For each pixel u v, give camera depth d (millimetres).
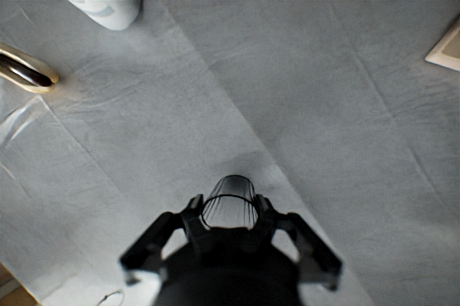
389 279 264
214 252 93
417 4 190
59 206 324
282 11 209
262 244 100
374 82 212
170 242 306
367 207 245
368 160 232
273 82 227
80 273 355
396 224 245
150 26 234
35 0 248
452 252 242
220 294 55
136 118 265
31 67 223
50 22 252
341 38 207
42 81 226
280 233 273
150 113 260
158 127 263
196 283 61
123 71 252
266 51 221
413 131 217
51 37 256
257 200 179
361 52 207
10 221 351
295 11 207
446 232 238
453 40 177
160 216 139
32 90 236
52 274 368
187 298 56
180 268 88
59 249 349
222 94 238
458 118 208
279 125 238
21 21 257
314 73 219
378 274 265
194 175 272
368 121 222
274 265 89
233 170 261
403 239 248
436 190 228
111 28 232
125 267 90
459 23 179
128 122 268
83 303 374
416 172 227
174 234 301
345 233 258
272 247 103
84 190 308
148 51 241
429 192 230
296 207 259
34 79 220
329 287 90
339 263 89
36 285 383
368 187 239
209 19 222
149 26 234
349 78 214
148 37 237
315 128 232
